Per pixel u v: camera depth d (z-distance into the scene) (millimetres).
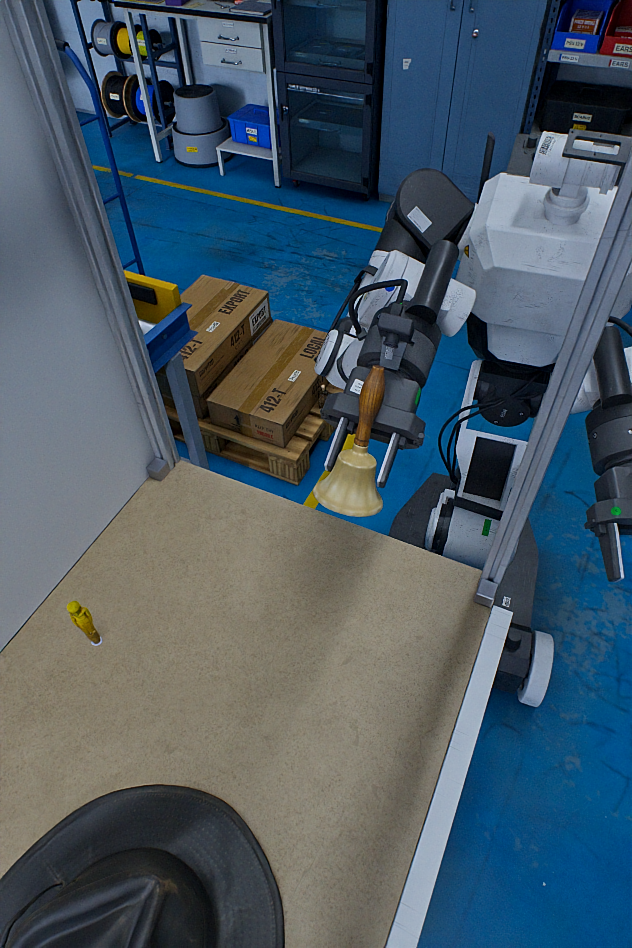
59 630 896
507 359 1080
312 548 980
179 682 841
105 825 718
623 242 497
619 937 1364
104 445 945
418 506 1955
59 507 894
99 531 1004
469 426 2421
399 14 2942
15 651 876
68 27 4307
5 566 831
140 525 1018
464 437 1259
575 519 2114
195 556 975
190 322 2271
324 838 715
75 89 4648
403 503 2177
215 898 661
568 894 1417
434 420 2447
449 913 1399
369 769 763
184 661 861
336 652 864
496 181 965
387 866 695
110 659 865
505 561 856
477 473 1323
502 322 1001
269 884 675
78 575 957
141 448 1039
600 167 809
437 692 824
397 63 3096
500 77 2936
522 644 1598
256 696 826
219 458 2339
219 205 3695
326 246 3352
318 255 3292
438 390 2564
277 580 943
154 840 695
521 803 1543
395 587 930
